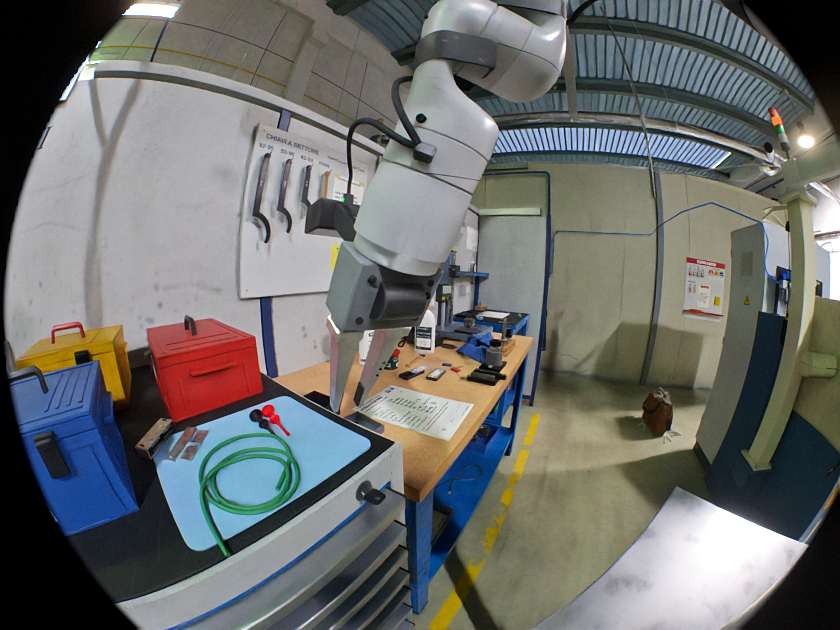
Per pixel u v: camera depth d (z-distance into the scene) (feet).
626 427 6.436
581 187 9.883
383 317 0.607
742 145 5.232
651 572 0.301
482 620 1.802
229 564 0.342
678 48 6.382
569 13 8.251
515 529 3.522
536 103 21.412
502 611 1.923
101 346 0.608
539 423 7.201
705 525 0.351
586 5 0.265
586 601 0.295
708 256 7.435
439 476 1.623
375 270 0.565
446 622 1.792
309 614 0.451
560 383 10.197
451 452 1.777
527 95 0.452
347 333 0.654
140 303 1.290
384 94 15.756
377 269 0.567
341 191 3.264
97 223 0.738
